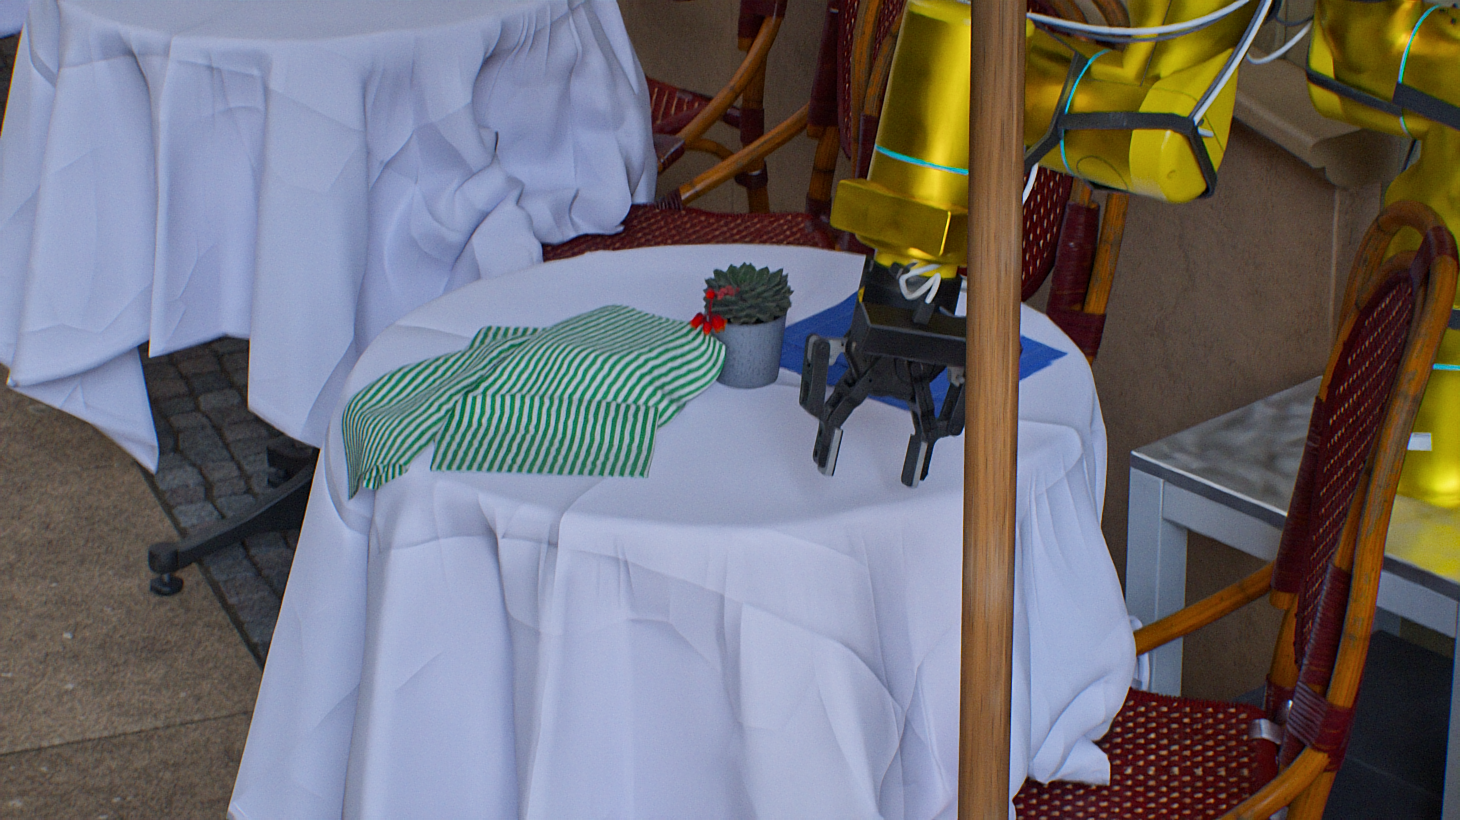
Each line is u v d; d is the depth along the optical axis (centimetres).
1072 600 312.5
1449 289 292.1
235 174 420.8
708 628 297.3
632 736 305.4
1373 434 308.9
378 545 310.7
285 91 411.5
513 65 426.5
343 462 320.5
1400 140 370.7
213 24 417.4
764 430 314.8
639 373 317.5
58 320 428.7
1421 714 358.1
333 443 323.6
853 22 433.8
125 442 456.9
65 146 423.9
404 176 424.8
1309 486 324.9
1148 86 288.6
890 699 296.7
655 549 297.5
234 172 420.6
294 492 460.7
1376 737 354.0
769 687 293.7
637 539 297.7
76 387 439.1
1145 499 351.8
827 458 295.1
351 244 416.0
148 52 415.4
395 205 426.2
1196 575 412.0
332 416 326.3
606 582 300.2
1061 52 293.3
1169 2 291.3
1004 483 260.2
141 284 431.5
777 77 507.3
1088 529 313.0
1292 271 381.3
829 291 343.1
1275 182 381.8
